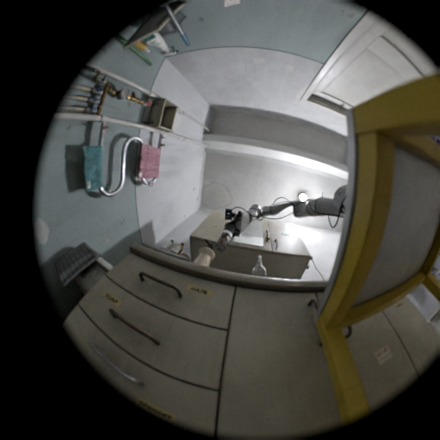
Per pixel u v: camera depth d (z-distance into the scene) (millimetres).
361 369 106
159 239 1254
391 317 226
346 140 1972
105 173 462
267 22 243
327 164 1984
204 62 640
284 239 1126
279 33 329
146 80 446
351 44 239
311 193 2325
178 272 339
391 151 85
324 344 156
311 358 166
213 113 1855
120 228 671
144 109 598
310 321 266
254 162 2157
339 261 163
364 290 190
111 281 193
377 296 206
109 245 551
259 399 80
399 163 117
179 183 1537
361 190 119
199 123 1469
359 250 123
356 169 123
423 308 319
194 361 131
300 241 1141
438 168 110
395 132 67
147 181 934
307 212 690
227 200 2351
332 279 177
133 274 258
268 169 2195
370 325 224
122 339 91
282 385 110
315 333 230
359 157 114
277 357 173
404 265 181
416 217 144
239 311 276
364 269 127
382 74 369
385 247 158
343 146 2043
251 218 863
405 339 122
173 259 357
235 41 422
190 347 157
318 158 1957
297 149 1919
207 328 212
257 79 933
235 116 1900
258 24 264
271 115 1873
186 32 245
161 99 642
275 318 271
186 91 985
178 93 885
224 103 1588
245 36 375
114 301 153
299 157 1975
